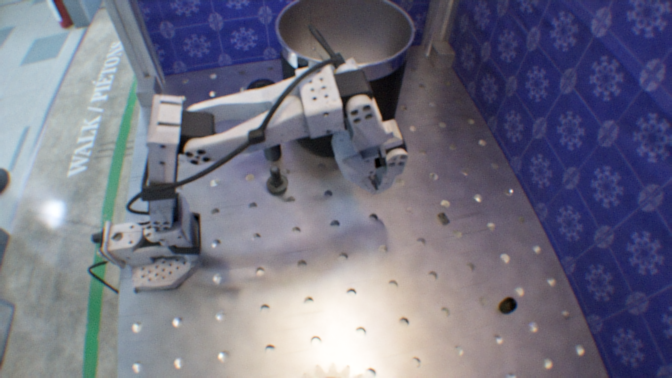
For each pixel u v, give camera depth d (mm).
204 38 632
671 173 288
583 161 410
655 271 316
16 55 2040
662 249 306
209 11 591
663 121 289
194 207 517
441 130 612
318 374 376
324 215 515
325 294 452
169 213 344
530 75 483
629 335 353
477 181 555
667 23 263
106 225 407
